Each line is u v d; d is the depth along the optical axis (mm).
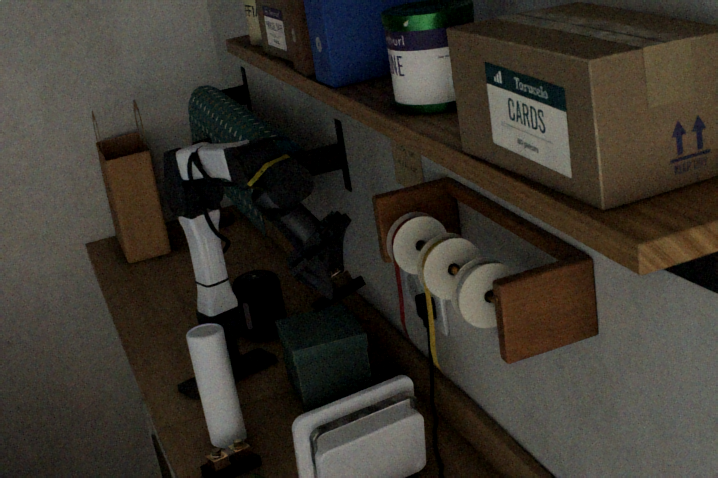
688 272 960
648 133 861
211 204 2063
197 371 1884
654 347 1210
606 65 830
